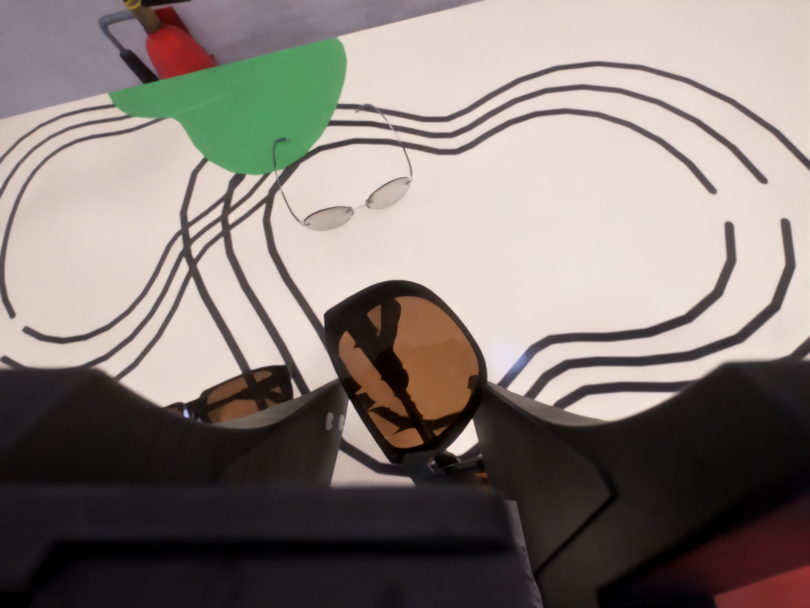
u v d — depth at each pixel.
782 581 0.083
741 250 0.292
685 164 0.320
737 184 0.310
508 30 0.386
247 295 0.316
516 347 0.283
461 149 0.345
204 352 0.303
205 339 0.307
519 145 0.341
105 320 0.320
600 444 0.050
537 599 0.077
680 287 0.287
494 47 0.381
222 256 0.330
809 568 0.082
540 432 0.069
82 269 0.338
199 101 0.391
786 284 0.281
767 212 0.300
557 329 0.285
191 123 0.383
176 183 0.360
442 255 0.312
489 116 0.354
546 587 0.072
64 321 0.323
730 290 0.283
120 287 0.329
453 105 0.361
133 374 0.302
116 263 0.337
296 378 0.290
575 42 0.374
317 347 0.296
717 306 0.280
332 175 0.347
